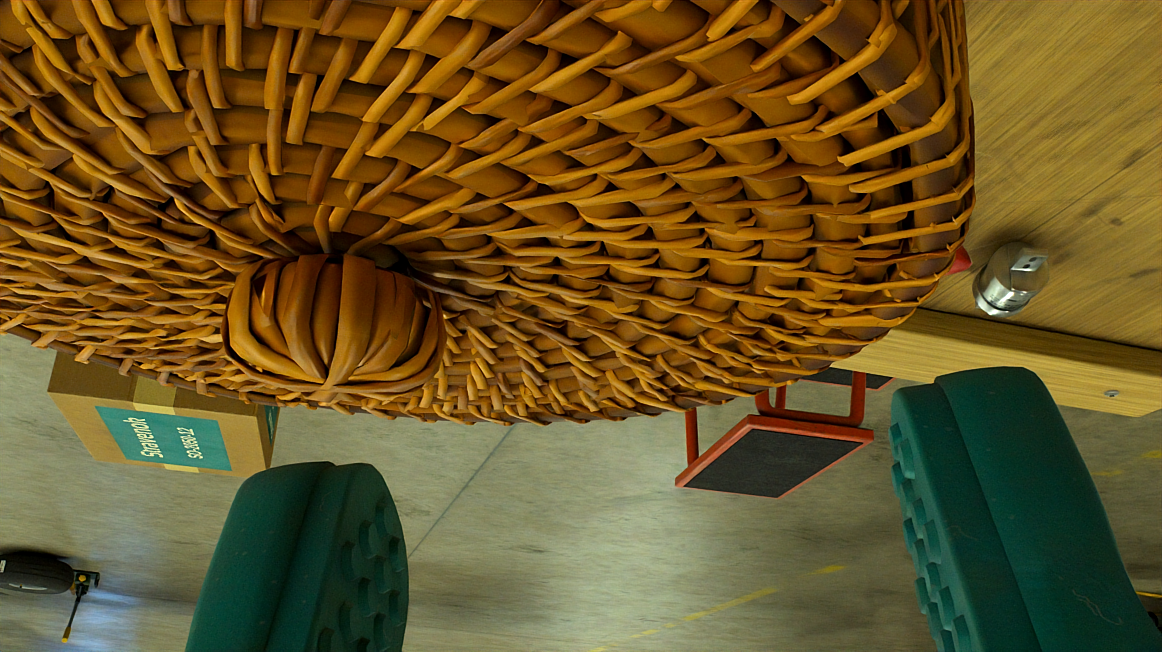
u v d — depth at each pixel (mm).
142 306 213
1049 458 81
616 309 195
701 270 181
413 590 6487
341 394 185
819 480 3815
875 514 4182
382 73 138
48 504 5011
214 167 158
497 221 168
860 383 1792
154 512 5013
